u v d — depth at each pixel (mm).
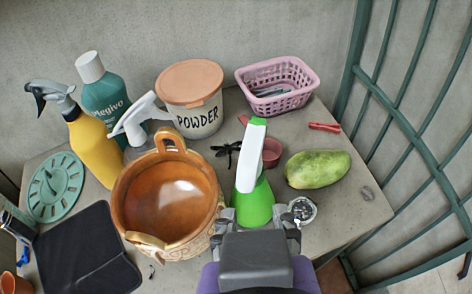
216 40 543
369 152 672
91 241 436
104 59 482
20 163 590
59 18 364
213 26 511
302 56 651
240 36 552
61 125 563
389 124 562
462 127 351
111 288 382
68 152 563
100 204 482
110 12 405
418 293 886
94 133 388
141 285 388
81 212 473
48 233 446
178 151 359
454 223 411
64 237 441
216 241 181
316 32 596
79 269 402
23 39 353
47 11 339
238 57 598
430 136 456
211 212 306
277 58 579
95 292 376
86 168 538
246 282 98
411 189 565
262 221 400
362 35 537
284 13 529
